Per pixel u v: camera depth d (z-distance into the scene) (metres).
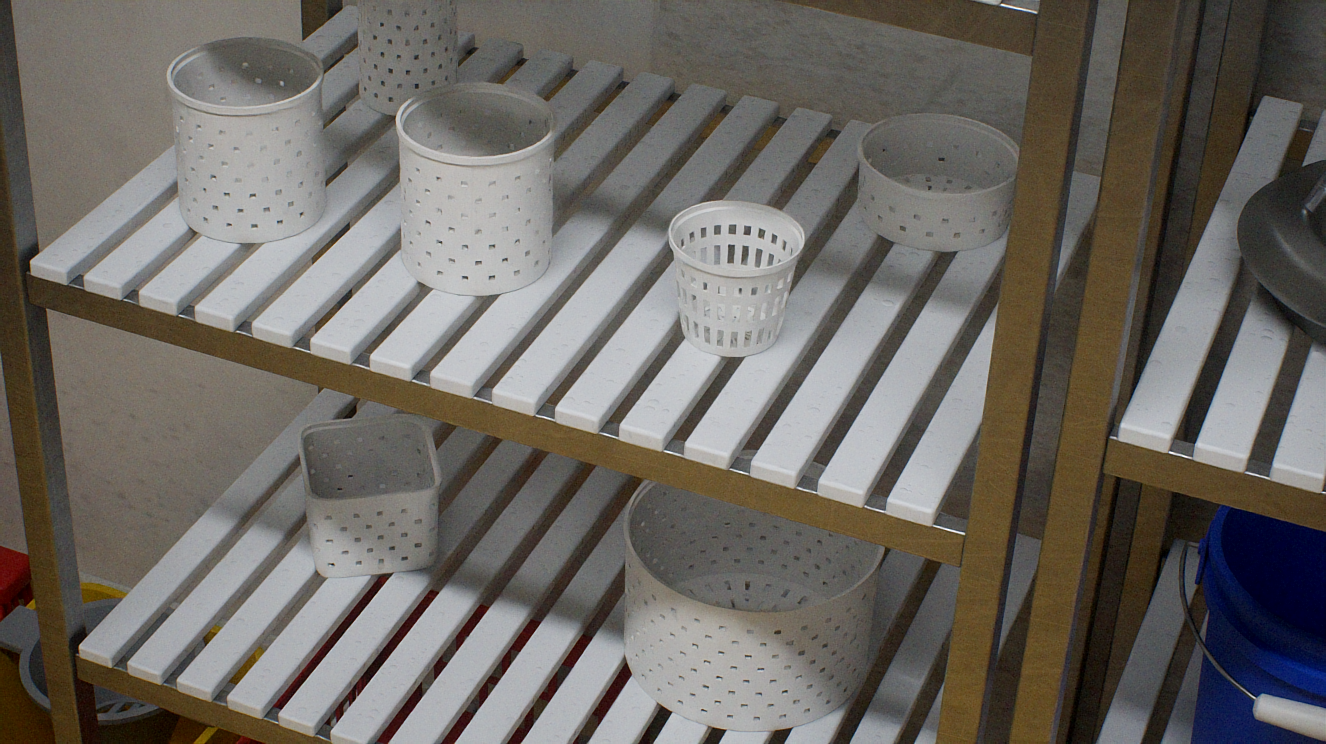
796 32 1.964
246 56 1.749
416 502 1.943
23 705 2.490
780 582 1.991
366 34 1.862
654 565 1.949
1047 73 1.304
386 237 1.735
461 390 1.590
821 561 1.964
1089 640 2.088
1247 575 1.764
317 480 2.034
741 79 2.007
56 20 2.263
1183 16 1.278
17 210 1.669
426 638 1.915
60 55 2.284
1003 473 1.451
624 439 1.558
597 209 1.782
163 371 2.448
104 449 2.543
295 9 2.148
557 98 1.926
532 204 1.653
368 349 2.323
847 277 1.719
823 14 1.946
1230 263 1.565
